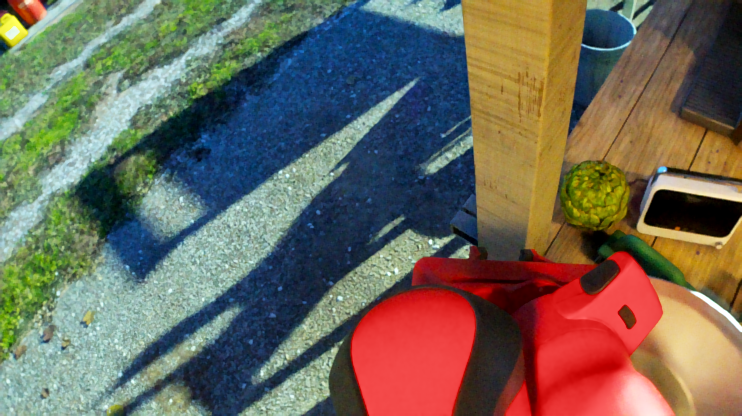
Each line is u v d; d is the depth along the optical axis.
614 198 0.733
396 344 0.205
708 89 0.902
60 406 1.893
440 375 0.187
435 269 0.401
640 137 0.884
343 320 1.811
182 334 1.950
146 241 2.301
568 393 0.243
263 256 2.068
